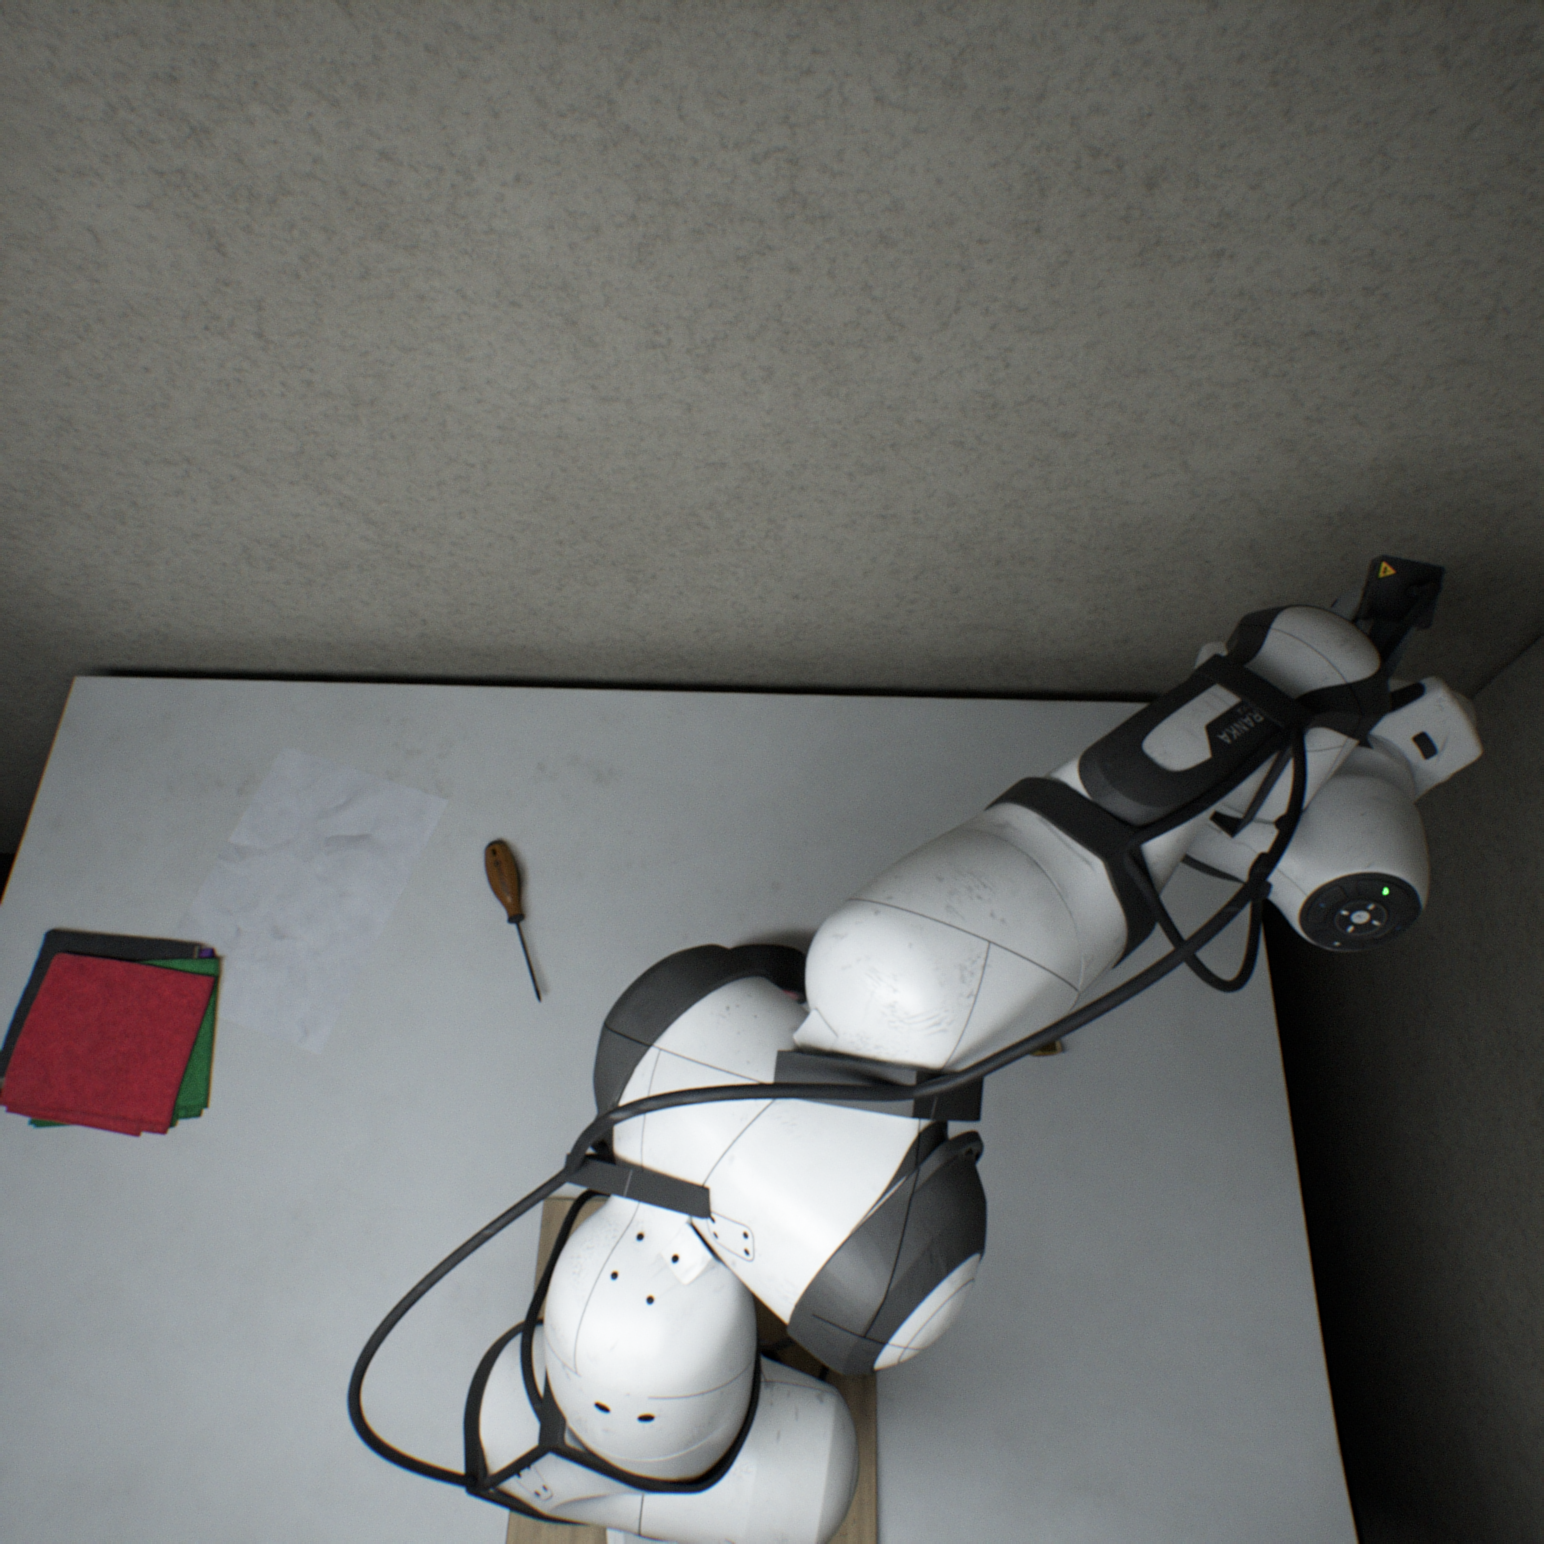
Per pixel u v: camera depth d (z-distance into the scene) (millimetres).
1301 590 1251
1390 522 1139
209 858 1292
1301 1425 1064
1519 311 895
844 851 1297
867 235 844
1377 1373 1642
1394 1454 1601
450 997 1227
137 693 1378
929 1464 1050
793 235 845
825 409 1009
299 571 1260
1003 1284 1113
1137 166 787
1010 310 905
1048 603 1283
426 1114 1177
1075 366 957
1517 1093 1334
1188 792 592
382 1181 1150
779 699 1378
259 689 1381
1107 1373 1081
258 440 1065
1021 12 695
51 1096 1155
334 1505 1037
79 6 713
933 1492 1041
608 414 1021
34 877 1282
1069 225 832
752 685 1472
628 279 885
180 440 1067
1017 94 742
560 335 939
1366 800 731
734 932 1257
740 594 1279
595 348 951
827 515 1146
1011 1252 1124
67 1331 1095
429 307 915
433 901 1272
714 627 1345
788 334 932
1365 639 696
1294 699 653
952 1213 504
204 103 761
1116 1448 1055
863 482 1098
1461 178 791
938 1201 503
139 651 1429
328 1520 1032
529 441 1057
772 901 1272
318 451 1077
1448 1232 1469
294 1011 1221
